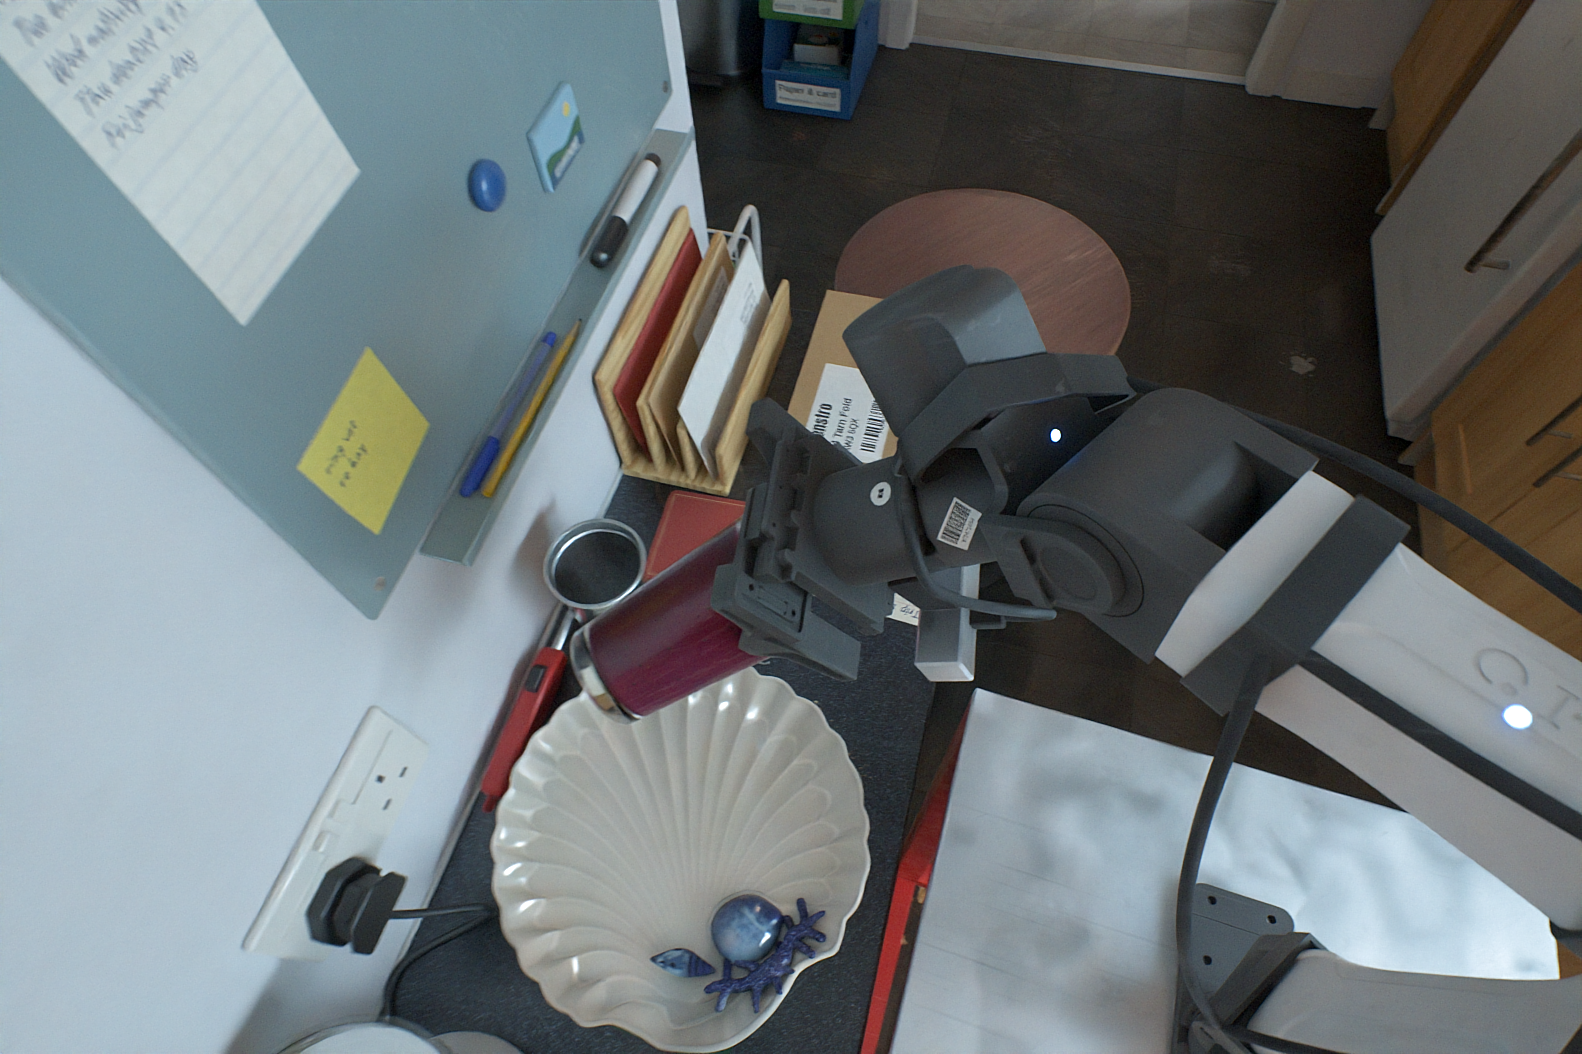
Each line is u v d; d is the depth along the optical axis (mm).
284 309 400
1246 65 2676
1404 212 2007
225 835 449
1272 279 2214
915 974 602
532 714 720
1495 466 1553
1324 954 449
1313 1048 365
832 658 431
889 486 377
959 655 440
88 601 345
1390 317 1959
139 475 355
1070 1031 582
